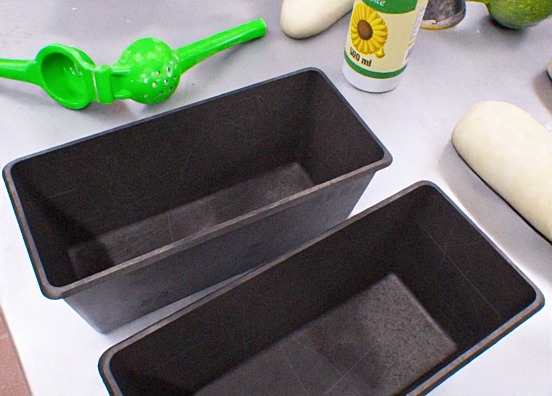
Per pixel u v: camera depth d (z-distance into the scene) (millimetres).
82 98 519
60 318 406
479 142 494
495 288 362
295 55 595
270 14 633
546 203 456
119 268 322
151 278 360
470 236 364
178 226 458
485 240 355
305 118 468
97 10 613
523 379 407
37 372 383
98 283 319
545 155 466
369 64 539
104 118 522
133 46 493
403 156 524
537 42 641
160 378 341
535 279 457
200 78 563
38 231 356
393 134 539
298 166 503
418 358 408
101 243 443
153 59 491
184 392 373
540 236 482
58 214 408
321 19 599
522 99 583
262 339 390
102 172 402
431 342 416
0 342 1276
